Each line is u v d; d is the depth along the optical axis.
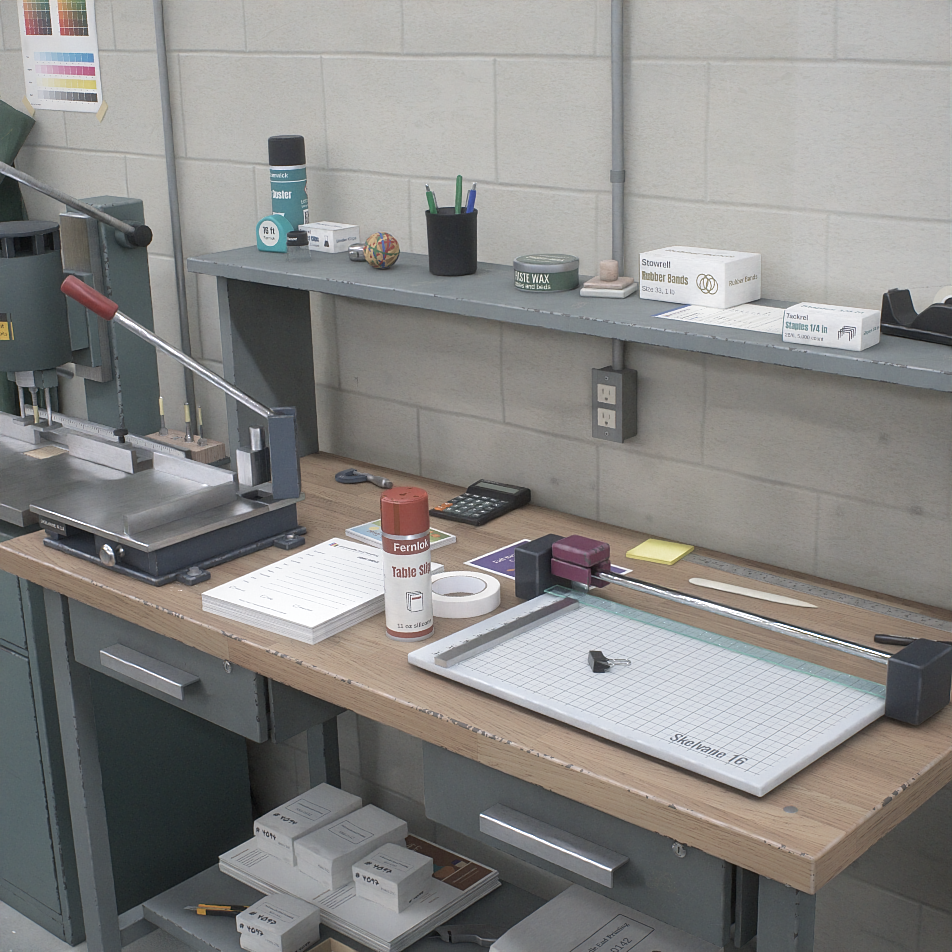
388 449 2.910
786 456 2.328
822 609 2.185
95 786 2.665
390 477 2.818
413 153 2.684
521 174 2.536
